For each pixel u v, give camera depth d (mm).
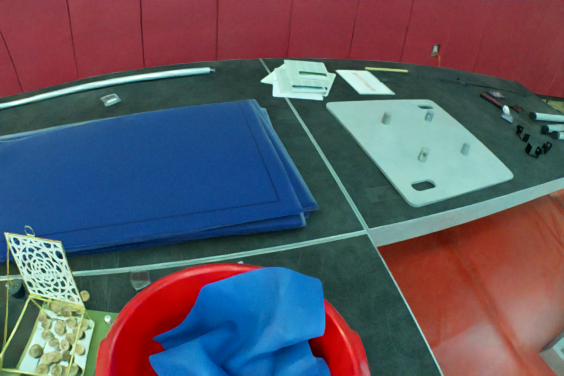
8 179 739
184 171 839
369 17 2603
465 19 2794
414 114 1298
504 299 1286
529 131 1436
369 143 1078
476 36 2978
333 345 463
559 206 1909
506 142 1267
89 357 465
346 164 991
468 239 1600
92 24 1964
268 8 2346
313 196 869
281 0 2324
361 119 1203
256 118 1073
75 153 860
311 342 520
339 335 448
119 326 405
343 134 1124
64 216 669
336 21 2567
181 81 1366
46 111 1134
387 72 1697
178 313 524
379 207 857
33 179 754
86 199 724
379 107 1304
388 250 1517
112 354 372
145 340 467
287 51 2663
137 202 735
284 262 700
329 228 786
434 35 2873
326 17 2520
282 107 1235
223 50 2495
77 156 850
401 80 1629
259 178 840
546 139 1406
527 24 2993
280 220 755
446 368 1036
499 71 3436
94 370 448
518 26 2986
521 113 1633
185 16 2201
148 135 955
